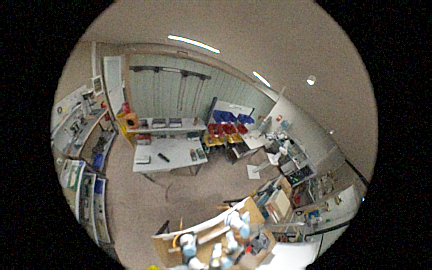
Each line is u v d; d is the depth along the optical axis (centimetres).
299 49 24.2
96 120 48.0
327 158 102.0
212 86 87.7
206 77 76.0
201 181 147.0
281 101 271.9
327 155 102.7
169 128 80.3
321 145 131.1
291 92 152.5
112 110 120.9
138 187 85.0
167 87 67.1
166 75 58.1
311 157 162.6
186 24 45.9
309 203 76.7
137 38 56.9
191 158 99.3
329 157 95.0
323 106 60.6
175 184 123.0
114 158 87.9
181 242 22.0
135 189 79.2
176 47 155.8
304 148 183.5
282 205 67.1
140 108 66.0
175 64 54.4
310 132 173.5
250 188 163.4
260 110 168.1
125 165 96.1
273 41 37.8
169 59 48.5
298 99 154.0
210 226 43.0
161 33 64.3
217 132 123.3
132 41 61.7
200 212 98.2
